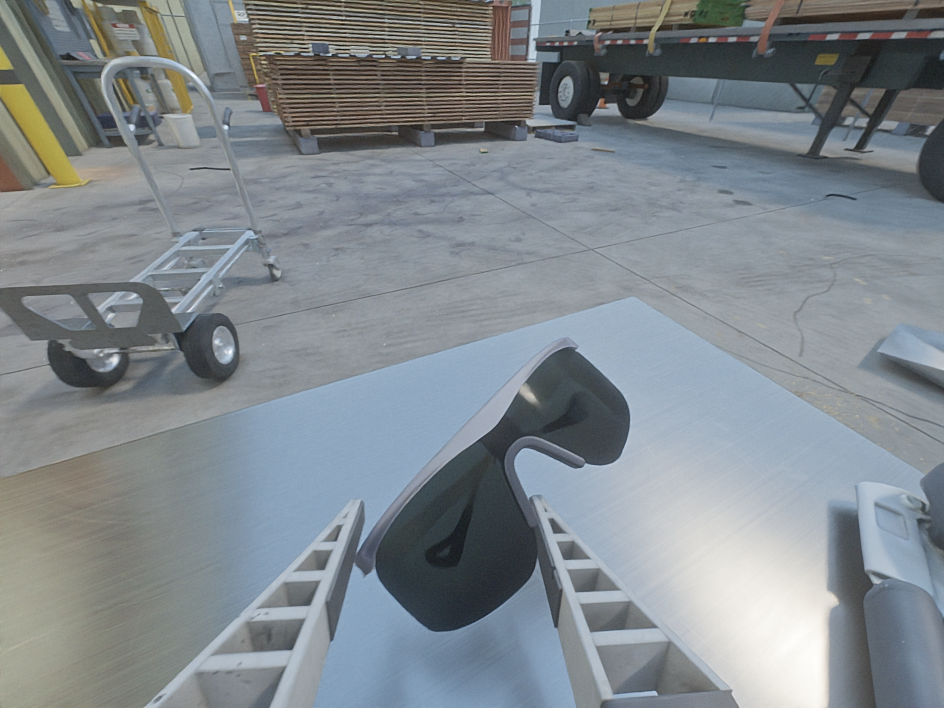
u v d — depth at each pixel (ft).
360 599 0.628
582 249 8.506
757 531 0.736
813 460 0.873
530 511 0.439
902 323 5.851
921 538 0.675
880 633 0.559
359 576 0.656
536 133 20.777
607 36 21.261
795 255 8.524
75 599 0.618
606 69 24.663
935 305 6.845
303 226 9.233
